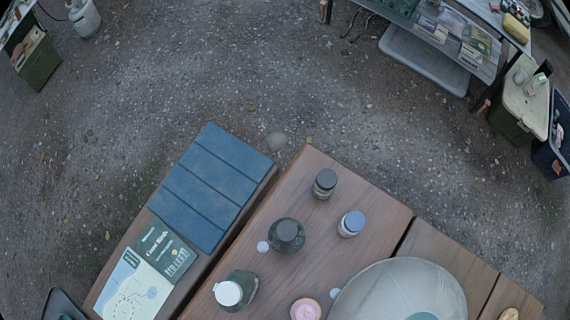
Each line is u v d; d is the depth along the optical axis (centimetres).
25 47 158.9
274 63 190.1
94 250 154.4
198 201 101.7
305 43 195.3
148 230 98.7
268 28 199.1
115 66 192.7
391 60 191.8
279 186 73.1
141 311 91.3
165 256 96.2
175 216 100.1
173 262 95.6
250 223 70.7
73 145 174.2
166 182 103.6
